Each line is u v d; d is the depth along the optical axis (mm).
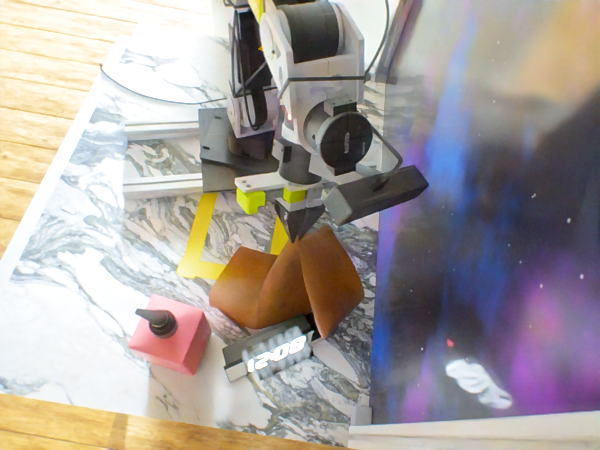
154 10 2091
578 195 249
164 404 609
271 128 736
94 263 697
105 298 672
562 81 284
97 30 1980
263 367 634
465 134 441
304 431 613
